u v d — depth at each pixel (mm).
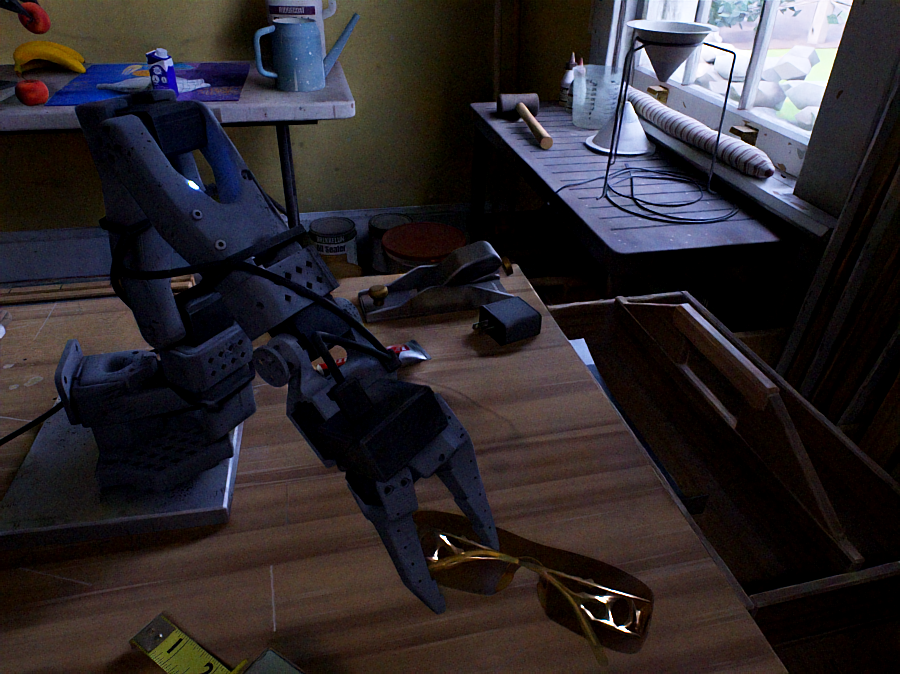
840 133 946
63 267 2342
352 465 288
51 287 703
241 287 332
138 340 620
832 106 956
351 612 384
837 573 535
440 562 367
